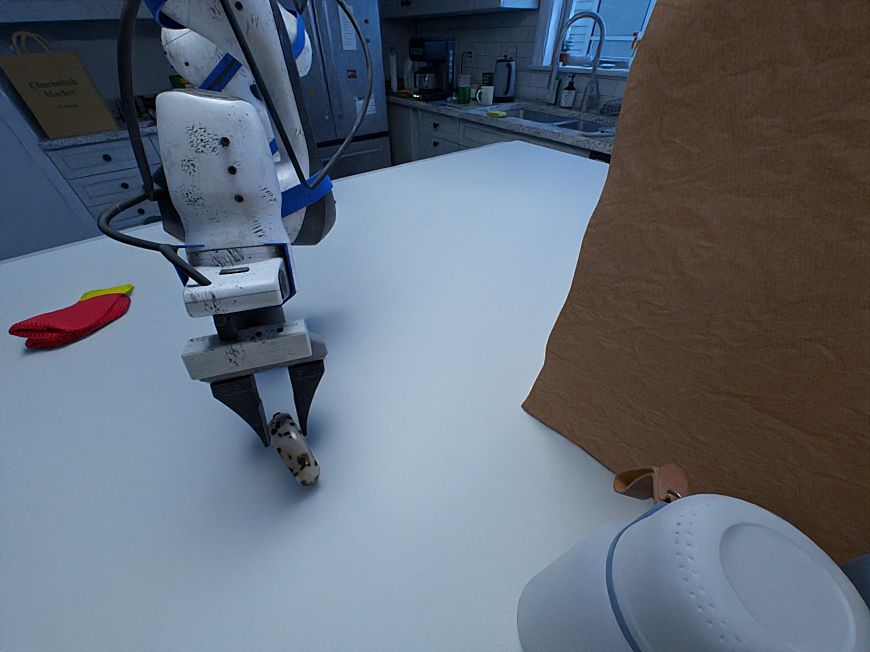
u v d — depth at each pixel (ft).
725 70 0.457
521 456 1.117
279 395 1.326
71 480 1.075
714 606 0.281
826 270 0.484
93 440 1.185
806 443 0.618
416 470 1.088
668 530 0.339
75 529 0.964
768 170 0.477
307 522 0.975
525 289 1.841
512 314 1.681
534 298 1.778
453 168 3.516
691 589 0.295
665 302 0.674
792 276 0.511
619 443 0.986
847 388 0.529
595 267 0.757
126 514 0.995
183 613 0.818
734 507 0.338
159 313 1.739
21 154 4.999
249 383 1.013
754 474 0.738
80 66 4.931
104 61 6.131
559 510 0.987
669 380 0.755
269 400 1.308
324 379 1.384
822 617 0.268
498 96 6.657
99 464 1.116
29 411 1.282
